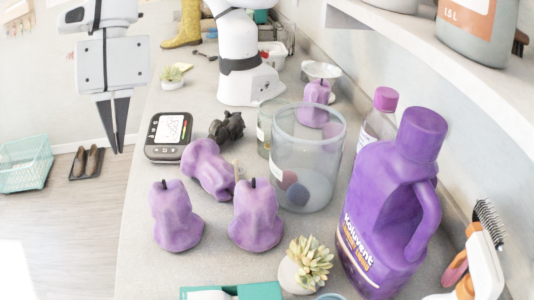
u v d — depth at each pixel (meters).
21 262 1.293
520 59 0.258
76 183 1.884
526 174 0.327
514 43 0.258
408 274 0.367
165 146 0.680
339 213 0.579
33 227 1.526
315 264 0.417
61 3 1.464
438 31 0.230
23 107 1.810
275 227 0.514
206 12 1.708
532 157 0.127
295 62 1.167
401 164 0.325
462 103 0.474
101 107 0.385
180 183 0.483
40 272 1.279
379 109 0.552
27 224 1.535
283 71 1.093
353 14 0.342
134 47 0.384
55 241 1.475
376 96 0.547
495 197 0.404
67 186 1.853
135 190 0.615
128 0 0.353
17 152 2.013
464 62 0.195
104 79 0.366
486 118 0.415
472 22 0.183
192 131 0.731
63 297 1.195
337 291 0.447
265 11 1.552
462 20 0.192
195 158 0.586
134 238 0.517
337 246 0.494
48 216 1.619
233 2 0.721
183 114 0.729
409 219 0.383
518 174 0.346
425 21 0.303
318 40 1.162
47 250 1.412
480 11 0.172
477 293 0.225
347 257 0.456
